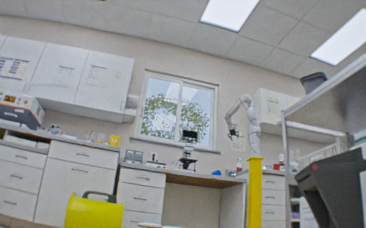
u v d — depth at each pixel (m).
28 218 1.802
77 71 2.745
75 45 3.237
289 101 3.362
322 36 3.037
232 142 3.244
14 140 2.011
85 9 3.061
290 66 3.759
